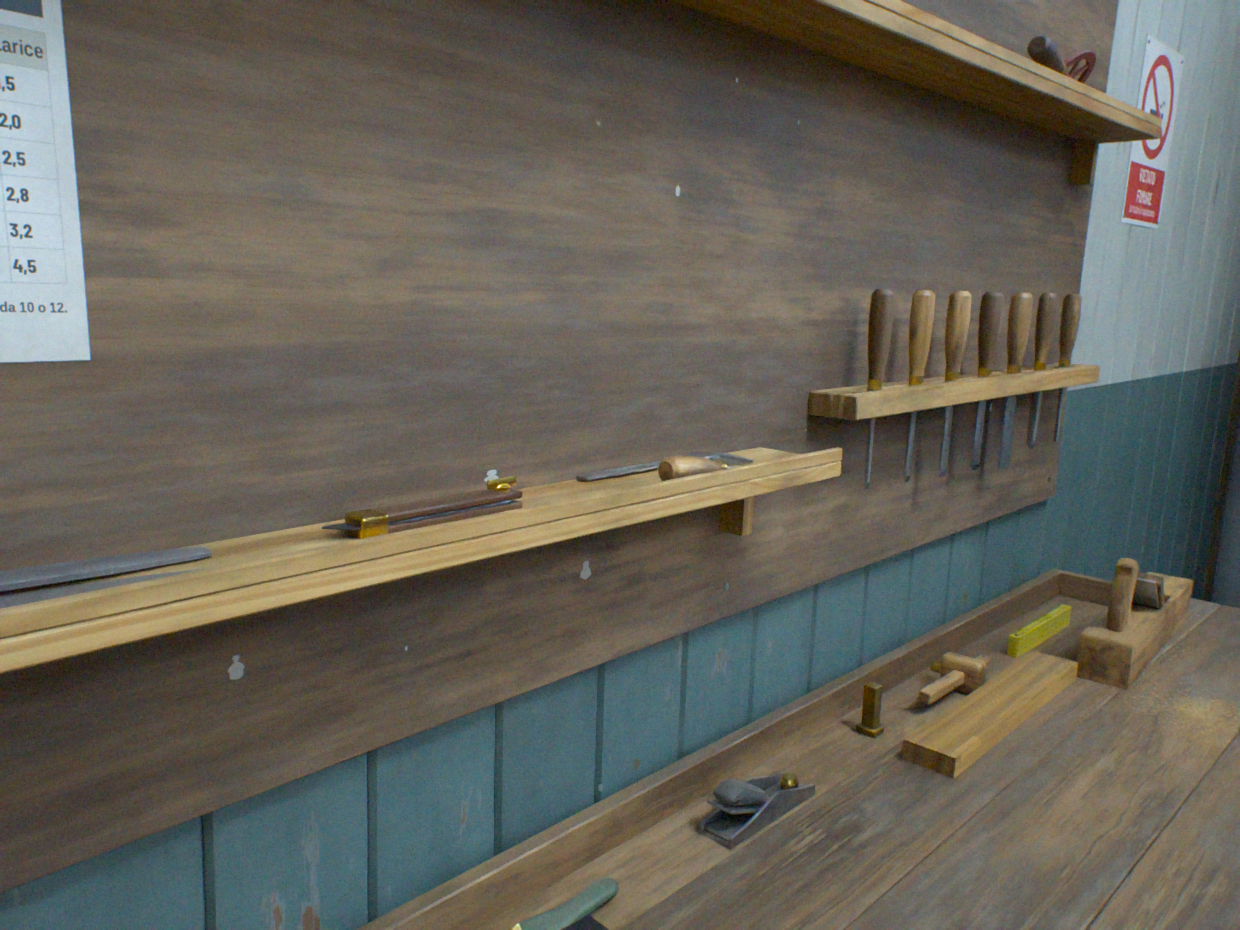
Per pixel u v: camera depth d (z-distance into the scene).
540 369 0.873
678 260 0.987
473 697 0.875
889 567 1.475
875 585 1.451
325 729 0.767
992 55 1.179
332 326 0.718
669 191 0.962
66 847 0.639
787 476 0.993
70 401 0.599
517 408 0.860
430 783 0.877
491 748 0.926
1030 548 1.897
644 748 1.100
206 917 0.744
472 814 0.921
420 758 0.865
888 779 1.071
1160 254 2.196
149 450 0.637
